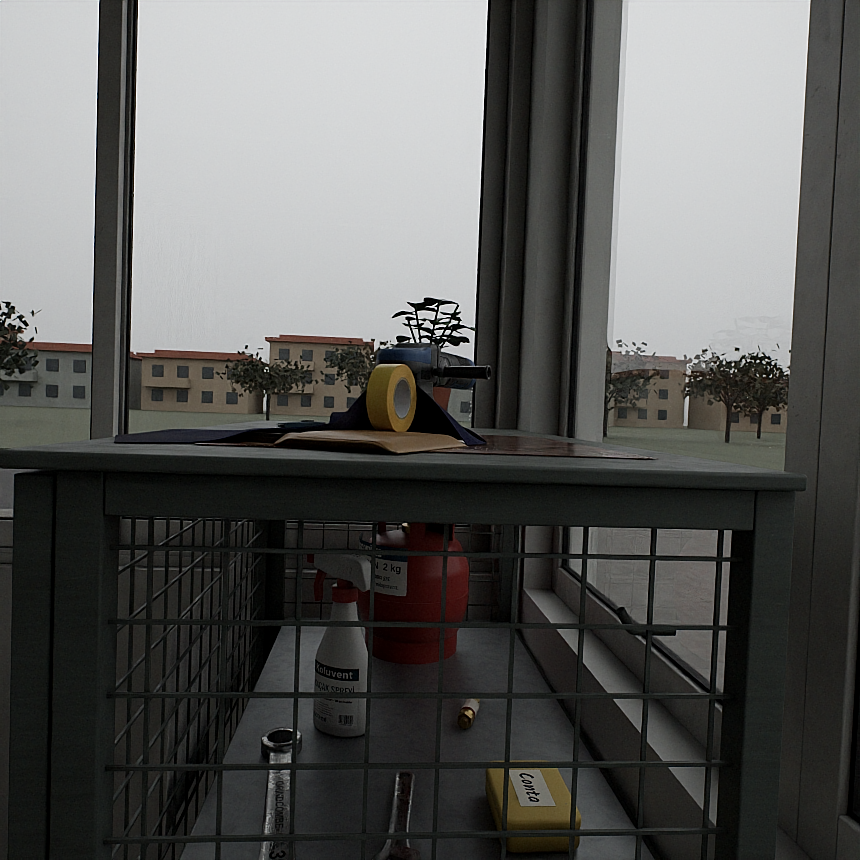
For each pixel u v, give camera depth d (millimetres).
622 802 732
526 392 1345
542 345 1299
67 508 416
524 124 1402
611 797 734
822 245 539
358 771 767
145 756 441
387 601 1081
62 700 420
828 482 522
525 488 440
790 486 442
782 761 567
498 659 1131
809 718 535
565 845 634
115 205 1350
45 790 424
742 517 453
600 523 445
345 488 430
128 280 1402
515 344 1417
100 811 431
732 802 469
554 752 827
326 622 444
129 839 439
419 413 663
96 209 1348
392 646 1099
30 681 420
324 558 862
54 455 403
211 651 904
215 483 423
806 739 537
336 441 497
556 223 1292
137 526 1414
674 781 646
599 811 707
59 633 419
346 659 839
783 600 458
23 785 422
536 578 1315
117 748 1358
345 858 618
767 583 456
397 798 701
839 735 500
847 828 488
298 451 481
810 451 545
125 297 1396
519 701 969
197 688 863
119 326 1380
